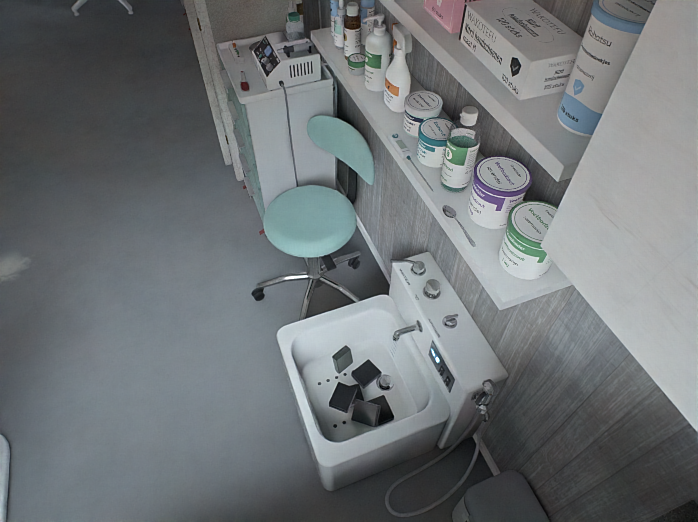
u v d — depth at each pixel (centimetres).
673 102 40.8
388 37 129.4
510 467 159.5
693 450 85.2
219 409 187.6
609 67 62.4
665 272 46.4
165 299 220.5
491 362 143.2
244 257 236.3
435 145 112.8
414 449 162.7
